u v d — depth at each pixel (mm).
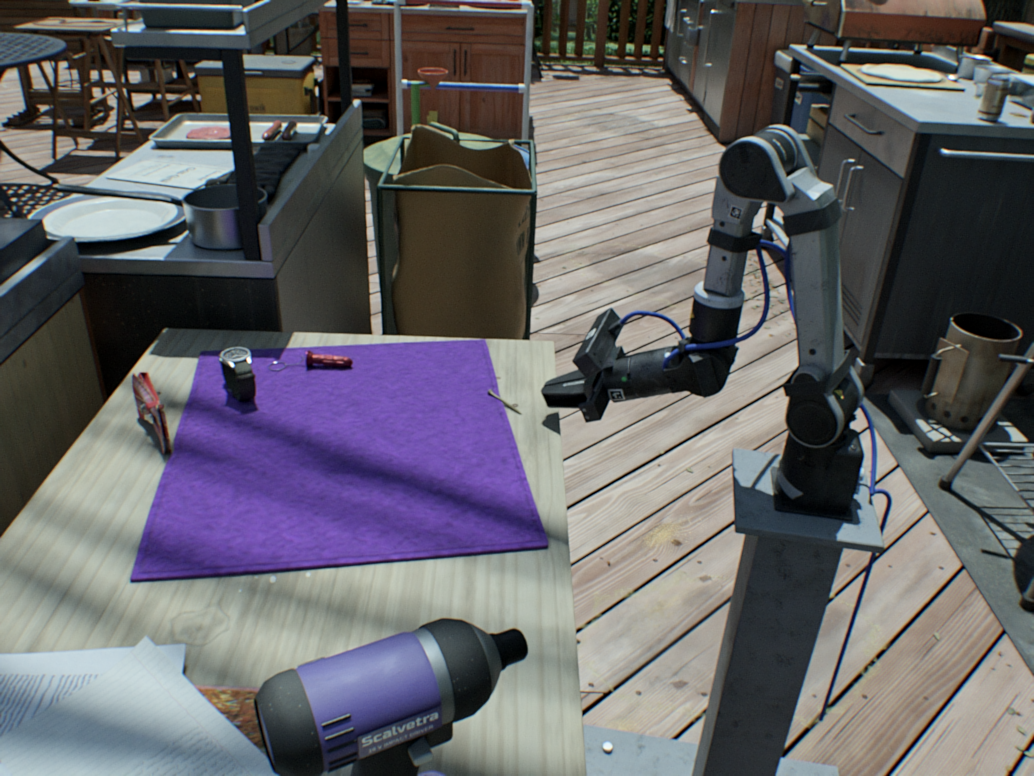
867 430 2673
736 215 943
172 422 1135
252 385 1152
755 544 1057
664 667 1826
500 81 5086
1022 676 1830
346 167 1947
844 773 1613
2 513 1121
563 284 3566
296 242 1519
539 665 804
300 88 5105
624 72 7816
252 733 725
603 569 2084
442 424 1147
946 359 2528
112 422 1129
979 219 2598
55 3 5259
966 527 2265
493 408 1186
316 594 873
